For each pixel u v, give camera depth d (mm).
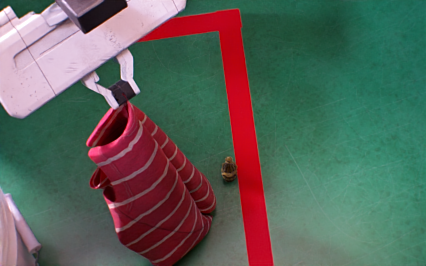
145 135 872
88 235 1215
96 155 917
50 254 1206
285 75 1305
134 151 892
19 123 1288
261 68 1311
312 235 1205
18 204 1237
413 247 1193
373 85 1294
